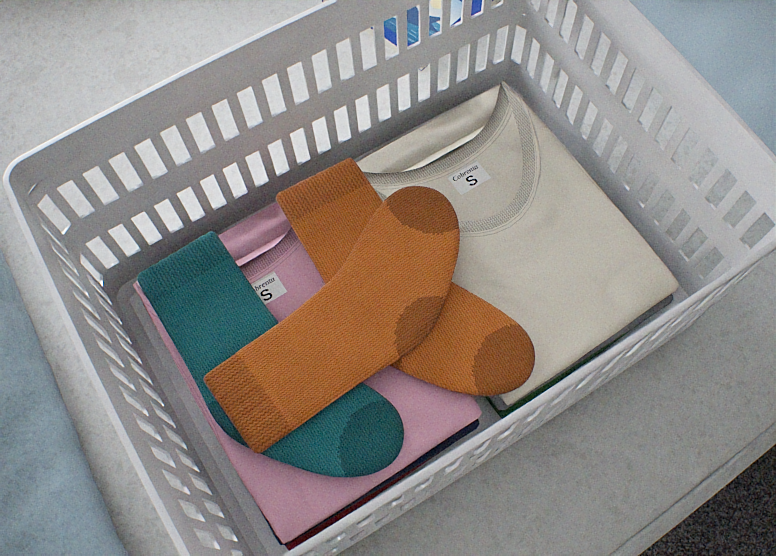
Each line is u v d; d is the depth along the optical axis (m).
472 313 0.742
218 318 0.740
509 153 0.831
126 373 0.660
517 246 0.783
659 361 0.803
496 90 0.869
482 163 0.824
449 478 0.686
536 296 0.765
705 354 0.806
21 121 0.920
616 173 0.829
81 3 0.994
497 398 0.749
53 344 0.813
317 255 0.766
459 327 0.736
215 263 0.762
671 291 0.773
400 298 0.735
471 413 0.724
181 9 0.985
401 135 0.892
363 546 0.732
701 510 1.329
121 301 0.816
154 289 0.752
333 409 0.706
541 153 0.830
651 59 0.705
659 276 0.775
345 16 0.719
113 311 0.767
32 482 0.680
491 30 0.843
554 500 0.749
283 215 0.808
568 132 0.869
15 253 0.853
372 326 0.728
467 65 0.867
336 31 0.726
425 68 0.944
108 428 0.775
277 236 0.799
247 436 0.686
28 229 0.610
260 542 0.727
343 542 0.648
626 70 0.741
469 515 0.744
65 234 0.717
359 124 0.915
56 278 0.609
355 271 0.748
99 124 0.656
